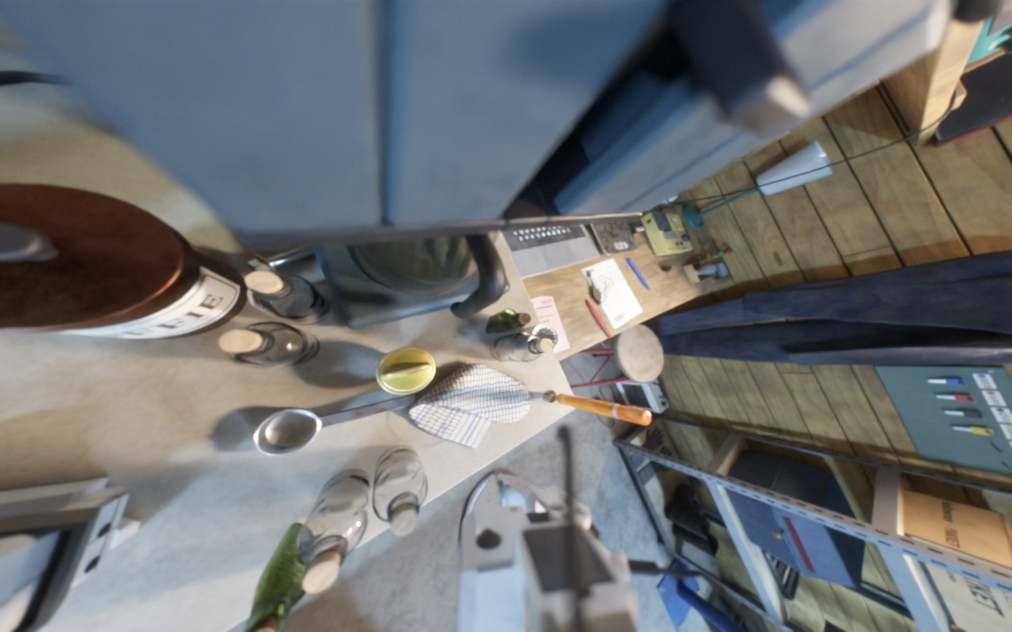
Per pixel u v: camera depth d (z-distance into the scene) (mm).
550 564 82
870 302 703
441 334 287
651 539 1428
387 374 209
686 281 866
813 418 994
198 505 177
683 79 64
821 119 753
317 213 59
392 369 219
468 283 276
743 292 1042
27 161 181
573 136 138
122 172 202
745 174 922
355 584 828
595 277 648
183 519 172
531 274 531
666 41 94
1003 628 610
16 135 181
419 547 931
